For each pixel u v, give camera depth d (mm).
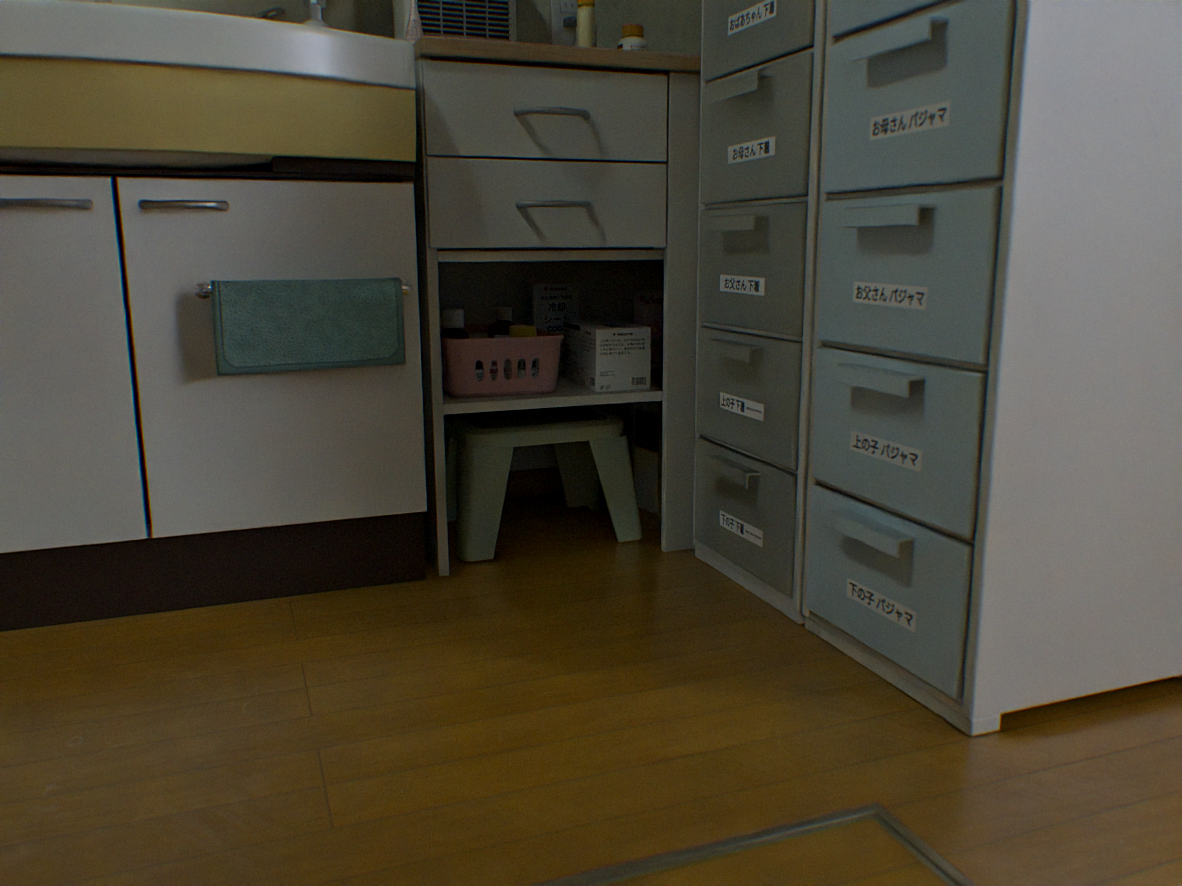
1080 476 1008
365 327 1332
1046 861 819
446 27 1632
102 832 865
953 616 1022
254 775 957
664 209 1531
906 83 1028
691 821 878
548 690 1138
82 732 1043
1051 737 1025
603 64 1446
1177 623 1104
